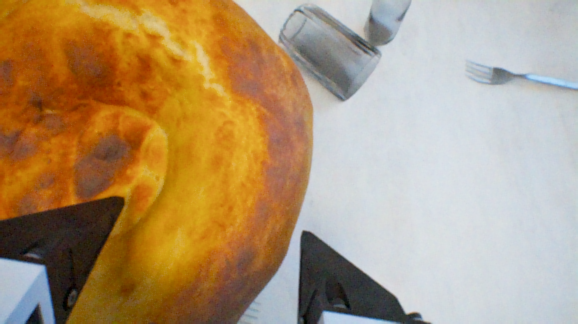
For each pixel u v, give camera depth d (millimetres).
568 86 447
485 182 421
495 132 438
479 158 429
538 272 395
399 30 474
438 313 382
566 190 420
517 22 480
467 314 383
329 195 414
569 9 487
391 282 390
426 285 390
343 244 400
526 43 472
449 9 484
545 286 392
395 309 133
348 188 417
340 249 398
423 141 433
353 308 128
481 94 451
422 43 469
